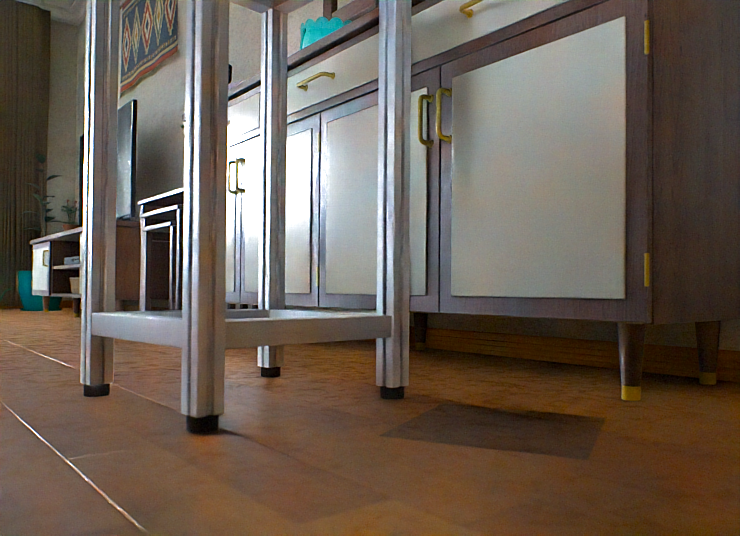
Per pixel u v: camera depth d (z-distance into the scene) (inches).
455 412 36.25
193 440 29.06
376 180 57.14
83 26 209.09
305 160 66.63
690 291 40.52
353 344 80.57
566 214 41.39
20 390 42.62
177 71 143.14
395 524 18.85
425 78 52.53
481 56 47.71
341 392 42.96
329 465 25.14
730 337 49.98
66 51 212.32
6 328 105.19
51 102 209.22
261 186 50.82
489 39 47.11
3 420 33.03
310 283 65.60
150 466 24.78
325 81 63.94
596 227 39.65
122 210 138.07
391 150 40.43
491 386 46.20
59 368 54.31
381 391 40.69
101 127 40.62
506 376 51.64
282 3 49.41
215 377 30.97
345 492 21.79
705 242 41.98
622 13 38.72
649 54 37.56
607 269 39.00
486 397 41.42
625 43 38.46
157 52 151.40
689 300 40.42
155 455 26.41
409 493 21.75
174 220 115.51
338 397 40.97
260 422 33.11
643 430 31.90
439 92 49.31
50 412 35.25
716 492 22.09
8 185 190.90
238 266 78.68
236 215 79.38
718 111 43.49
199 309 30.38
